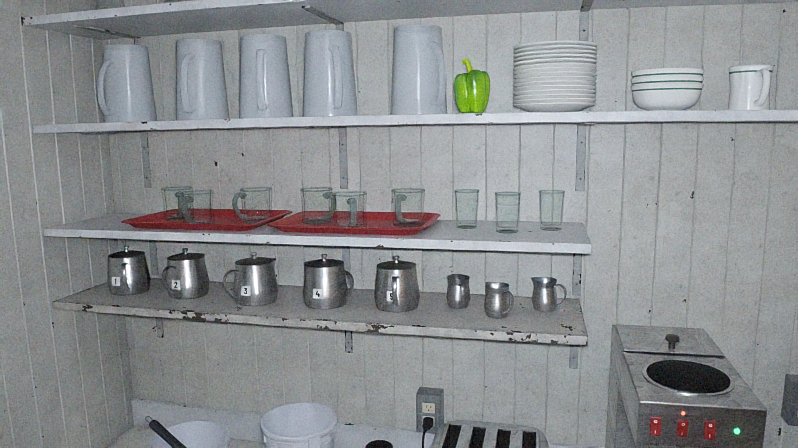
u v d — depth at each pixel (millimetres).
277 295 1615
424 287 1633
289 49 1613
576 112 1194
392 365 1692
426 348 1660
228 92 1674
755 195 1404
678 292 1481
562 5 1370
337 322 1389
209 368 1836
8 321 1448
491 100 1512
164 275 1543
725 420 1021
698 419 1032
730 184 1414
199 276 1596
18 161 1468
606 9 1415
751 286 1439
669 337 1272
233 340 1799
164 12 1367
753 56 1357
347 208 1648
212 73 1676
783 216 1397
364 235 1369
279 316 1433
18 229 1474
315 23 1566
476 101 1275
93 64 1717
